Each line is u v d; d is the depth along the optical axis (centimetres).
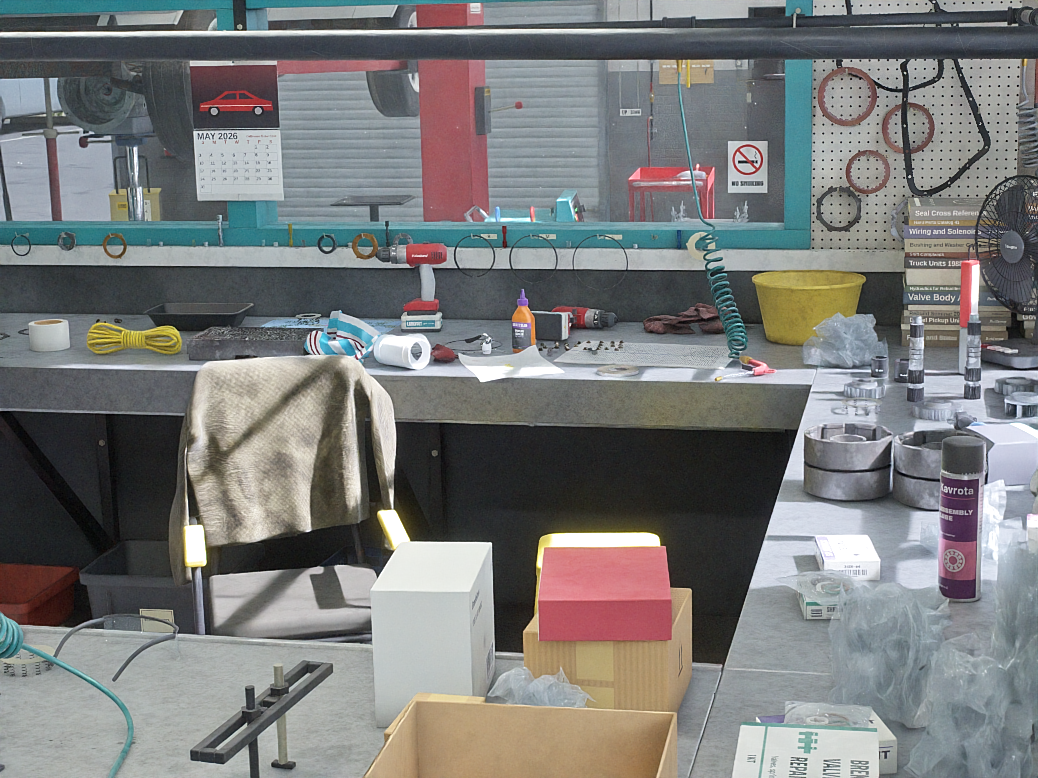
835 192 514.6
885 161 506.1
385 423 458.0
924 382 439.3
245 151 548.0
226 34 193.9
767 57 182.1
